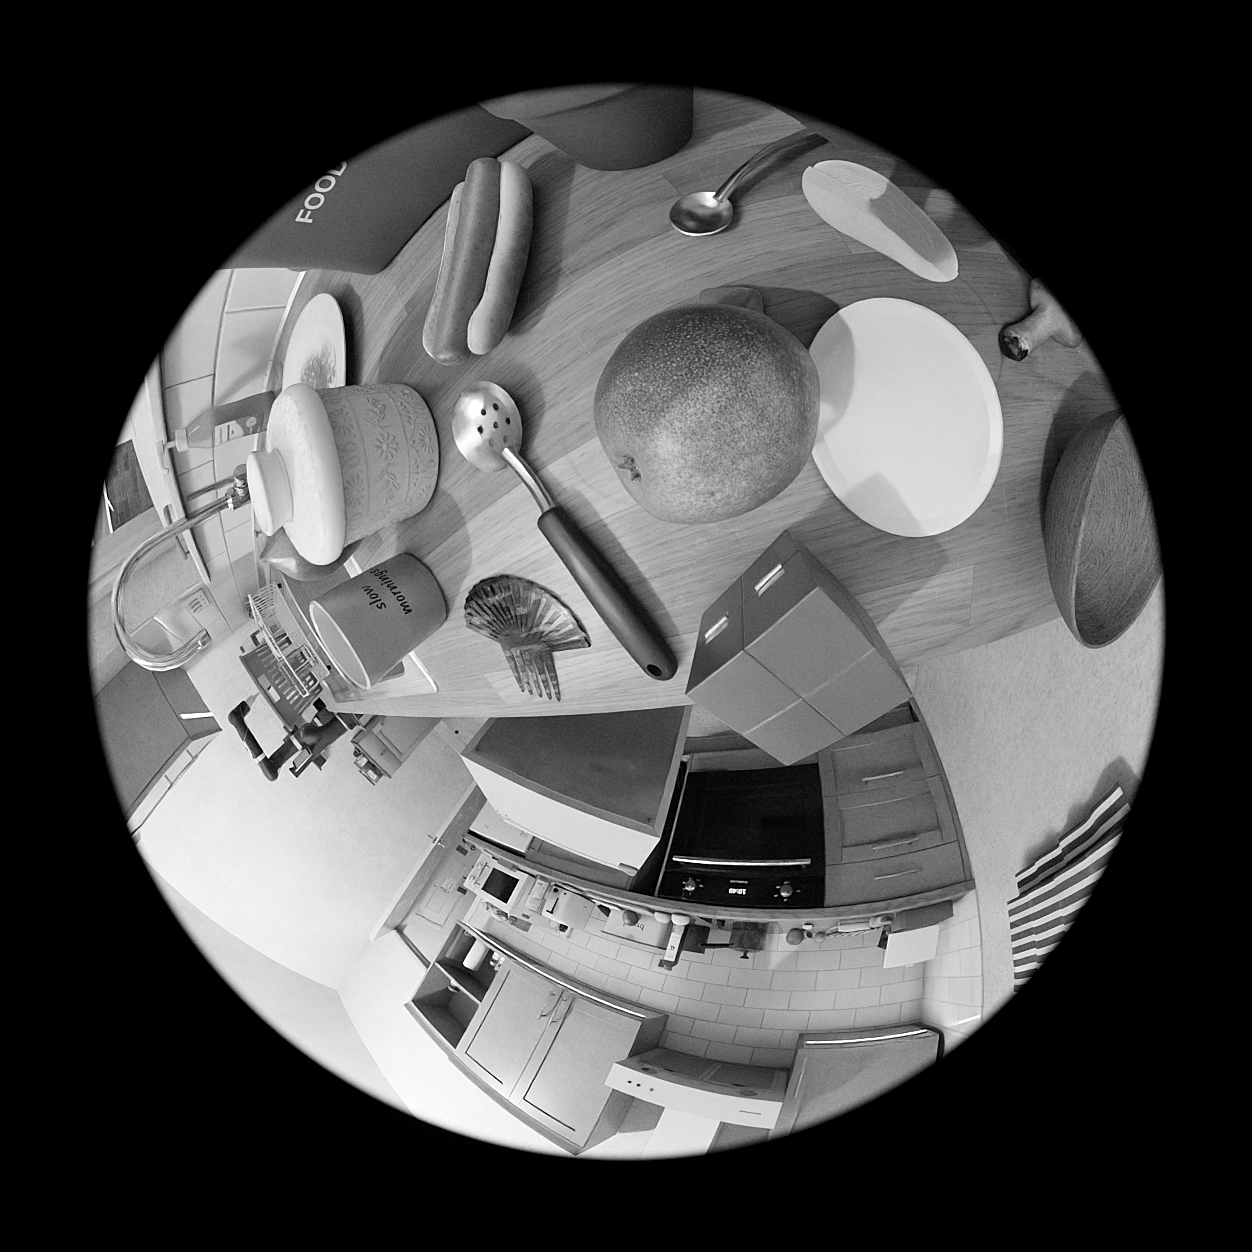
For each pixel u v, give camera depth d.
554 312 0.103
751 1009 0.582
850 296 0.062
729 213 0.051
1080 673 0.144
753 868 0.825
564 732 0.703
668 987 0.811
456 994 0.844
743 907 0.774
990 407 0.054
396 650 0.195
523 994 0.729
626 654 0.204
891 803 0.759
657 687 0.211
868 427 0.088
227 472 0.217
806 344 0.083
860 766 0.957
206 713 0.448
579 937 1.187
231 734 0.991
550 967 1.032
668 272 0.081
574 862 1.151
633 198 0.056
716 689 0.111
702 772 1.302
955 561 0.102
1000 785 0.355
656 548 0.157
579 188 0.054
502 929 1.311
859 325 0.066
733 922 0.744
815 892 0.644
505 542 0.186
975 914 0.249
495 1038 0.488
